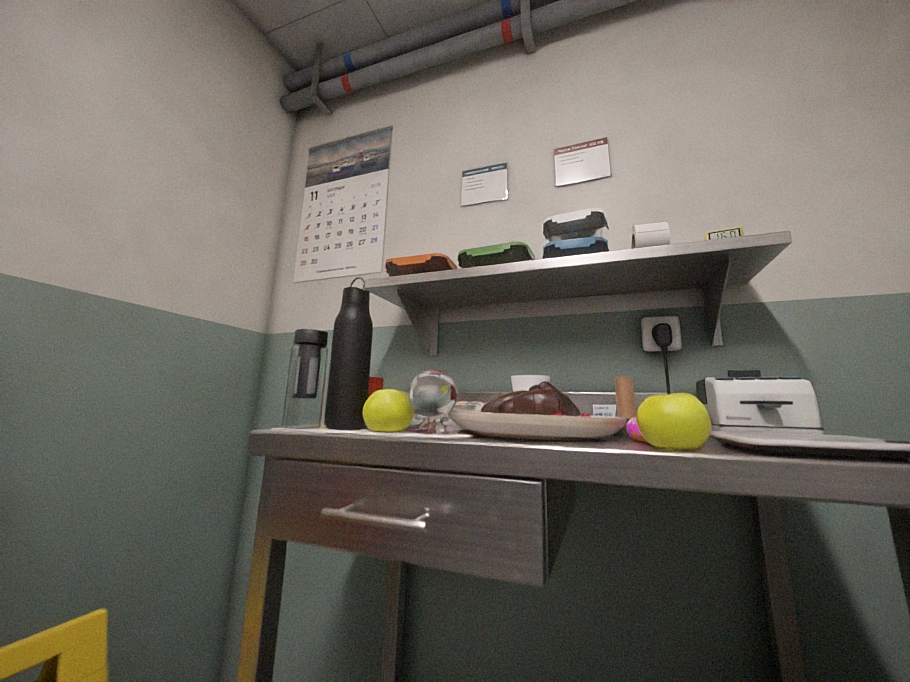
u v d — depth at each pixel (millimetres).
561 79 1188
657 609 822
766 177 927
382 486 548
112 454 941
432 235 1233
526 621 904
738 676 754
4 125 799
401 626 963
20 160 819
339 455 577
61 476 851
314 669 1061
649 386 919
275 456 621
